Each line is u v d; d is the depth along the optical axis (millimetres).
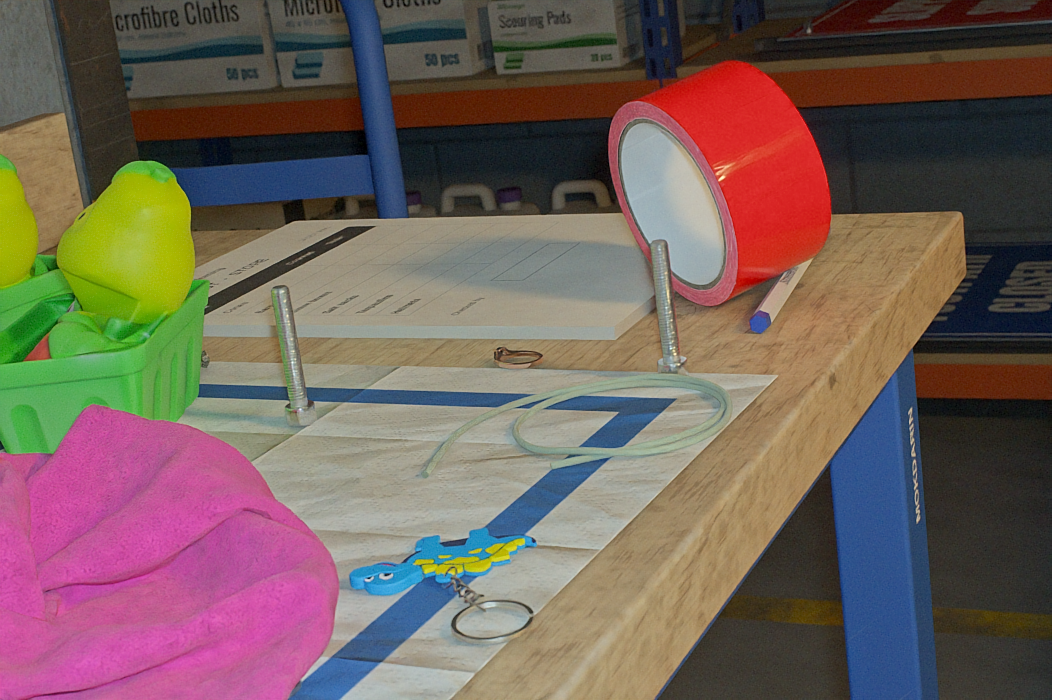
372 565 602
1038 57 2886
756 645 2532
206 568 609
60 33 1237
